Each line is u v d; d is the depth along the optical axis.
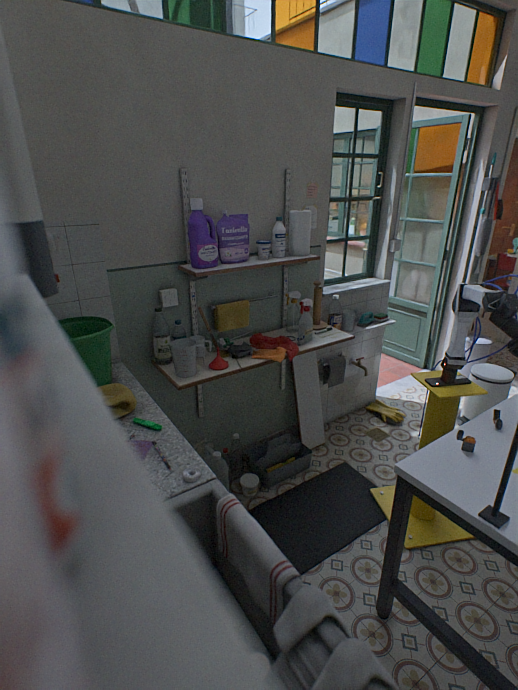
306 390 2.576
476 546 1.970
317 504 2.213
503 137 3.003
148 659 0.158
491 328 4.792
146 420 1.396
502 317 1.368
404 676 1.463
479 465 1.368
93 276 1.703
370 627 1.618
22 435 0.154
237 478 2.412
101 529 0.216
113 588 0.185
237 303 2.095
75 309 1.706
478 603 1.710
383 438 2.781
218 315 2.039
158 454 1.245
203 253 1.776
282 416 2.659
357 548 1.957
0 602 0.066
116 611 0.175
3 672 0.068
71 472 0.257
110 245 1.700
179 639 0.164
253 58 1.780
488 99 2.764
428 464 1.372
